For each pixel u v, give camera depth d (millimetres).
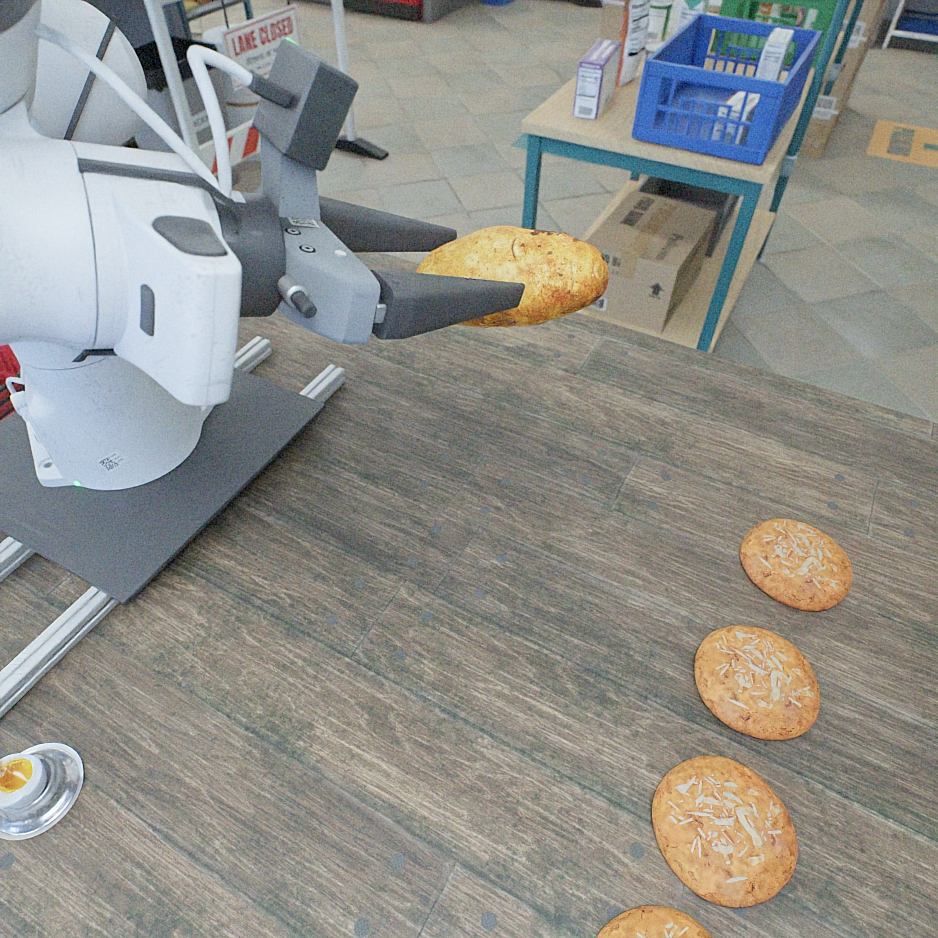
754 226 2501
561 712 564
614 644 605
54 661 588
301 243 336
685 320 2112
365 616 623
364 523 695
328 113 309
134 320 292
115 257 279
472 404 815
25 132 289
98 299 284
